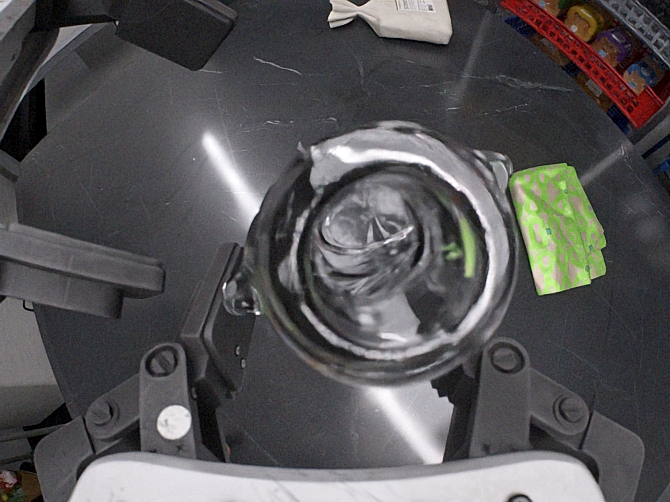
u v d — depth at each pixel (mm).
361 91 560
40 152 577
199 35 91
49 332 455
